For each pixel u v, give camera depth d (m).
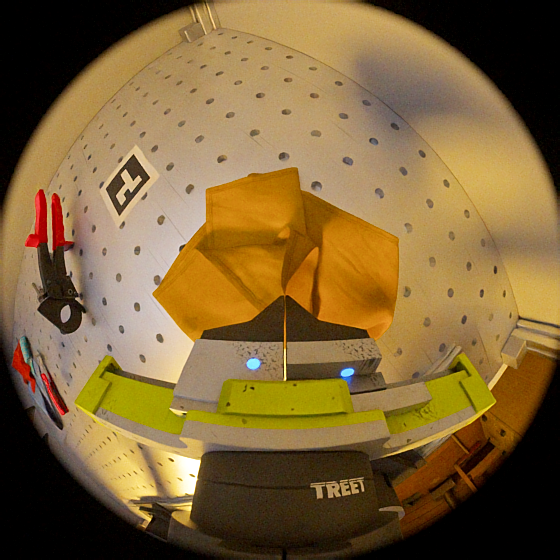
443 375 0.067
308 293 0.168
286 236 0.174
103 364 0.066
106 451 0.232
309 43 0.154
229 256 0.164
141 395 0.059
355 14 0.076
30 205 0.188
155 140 0.196
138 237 0.202
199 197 0.197
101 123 0.200
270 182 0.182
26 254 0.223
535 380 0.443
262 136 0.191
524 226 0.115
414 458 0.172
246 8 0.117
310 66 0.182
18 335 0.243
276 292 0.151
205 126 0.193
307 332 0.084
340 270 0.190
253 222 0.185
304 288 0.170
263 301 0.149
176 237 0.200
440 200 0.184
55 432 0.258
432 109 0.132
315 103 0.185
